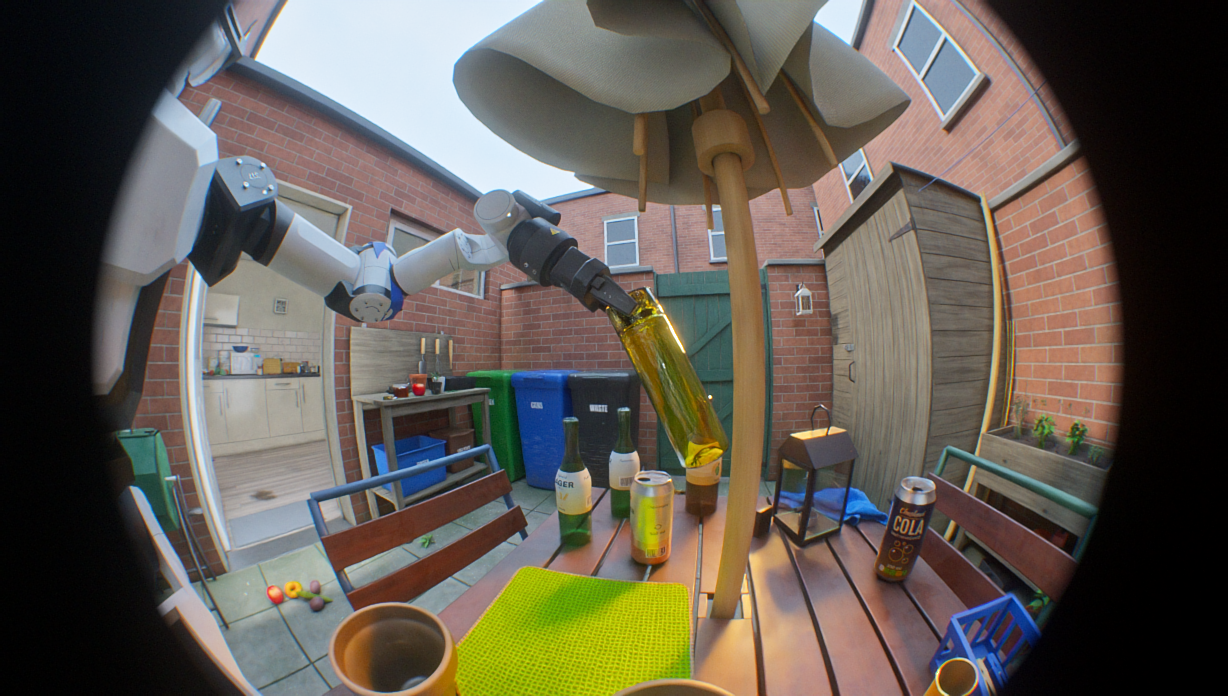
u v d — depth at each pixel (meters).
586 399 2.010
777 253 6.090
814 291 2.000
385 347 1.600
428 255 0.402
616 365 2.508
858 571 0.257
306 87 0.630
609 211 7.409
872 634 0.143
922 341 0.857
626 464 0.537
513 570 0.363
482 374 2.272
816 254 5.773
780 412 2.081
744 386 0.270
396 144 1.422
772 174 0.344
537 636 0.236
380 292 0.369
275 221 0.198
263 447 1.820
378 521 0.326
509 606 0.282
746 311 0.269
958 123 0.903
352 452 1.320
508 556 0.398
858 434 1.450
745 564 0.264
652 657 0.206
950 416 0.738
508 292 2.871
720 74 0.191
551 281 0.411
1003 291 0.578
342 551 0.250
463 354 2.370
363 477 1.344
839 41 0.172
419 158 1.648
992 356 0.631
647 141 0.355
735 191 0.270
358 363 1.401
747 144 0.256
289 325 2.599
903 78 1.328
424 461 1.509
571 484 0.441
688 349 2.330
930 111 1.215
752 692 0.136
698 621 0.256
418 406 1.459
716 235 6.533
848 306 1.607
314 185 0.985
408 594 0.297
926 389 0.823
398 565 1.016
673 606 0.287
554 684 0.169
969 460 0.242
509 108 0.372
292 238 0.231
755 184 0.353
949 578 0.160
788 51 0.122
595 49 0.223
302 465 1.820
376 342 1.532
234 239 0.147
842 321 1.743
